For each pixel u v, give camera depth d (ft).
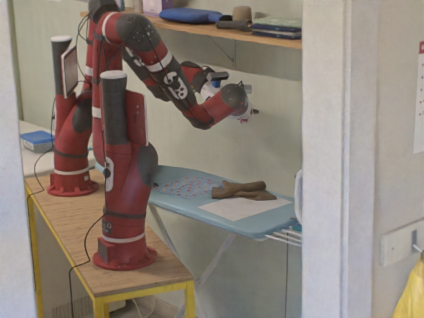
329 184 7.529
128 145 9.397
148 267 9.579
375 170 7.717
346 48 7.131
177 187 12.164
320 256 7.791
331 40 7.176
